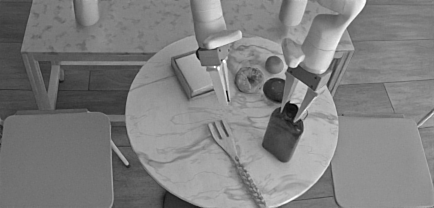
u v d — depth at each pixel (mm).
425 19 2939
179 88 1382
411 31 2836
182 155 1224
